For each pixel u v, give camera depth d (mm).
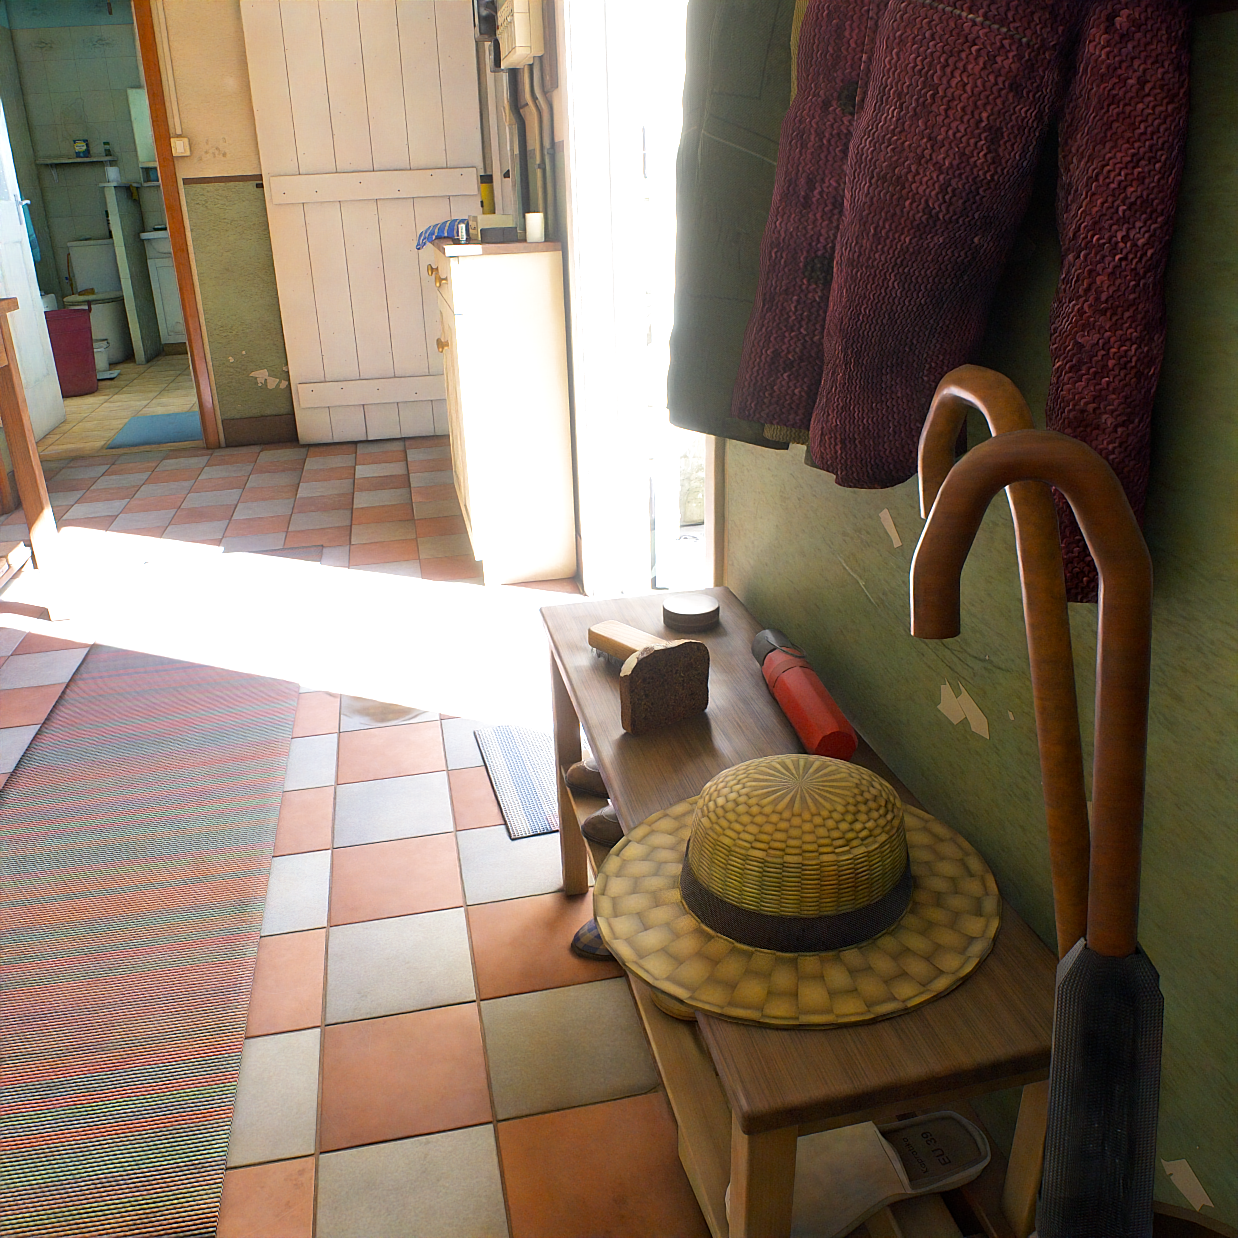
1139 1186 485
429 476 3824
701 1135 873
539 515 2706
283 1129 1160
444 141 3964
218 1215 1054
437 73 3868
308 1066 1246
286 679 2245
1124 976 462
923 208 579
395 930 1479
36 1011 1329
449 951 1435
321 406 4261
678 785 976
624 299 2374
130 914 1513
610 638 1208
